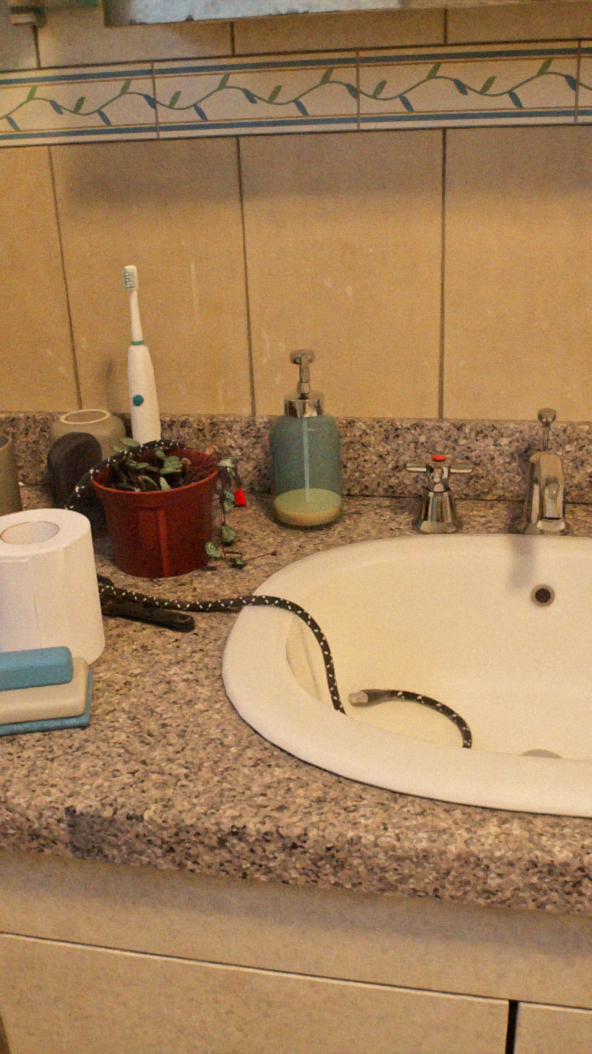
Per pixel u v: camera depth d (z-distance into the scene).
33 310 1.065
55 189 1.008
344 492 1.054
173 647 0.767
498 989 0.609
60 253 1.035
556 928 0.580
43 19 0.931
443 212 0.943
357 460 1.037
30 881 0.654
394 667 0.906
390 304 0.985
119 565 0.902
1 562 0.689
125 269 0.927
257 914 0.624
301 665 0.801
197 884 0.624
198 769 0.621
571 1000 0.601
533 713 0.882
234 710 0.682
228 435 1.055
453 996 0.620
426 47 0.885
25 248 1.039
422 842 0.551
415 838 0.553
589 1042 0.612
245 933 0.633
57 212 1.019
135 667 0.741
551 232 0.928
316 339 1.015
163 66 0.937
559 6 0.851
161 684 0.717
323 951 0.625
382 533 0.958
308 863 0.569
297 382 0.945
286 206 0.967
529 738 0.854
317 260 0.982
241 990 0.655
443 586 0.895
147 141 0.970
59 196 1.009
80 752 0.643
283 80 0.920
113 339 1.059
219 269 1.006
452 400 1.011
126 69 0.944
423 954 0.609
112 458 0.881
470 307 0.971
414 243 0.957
